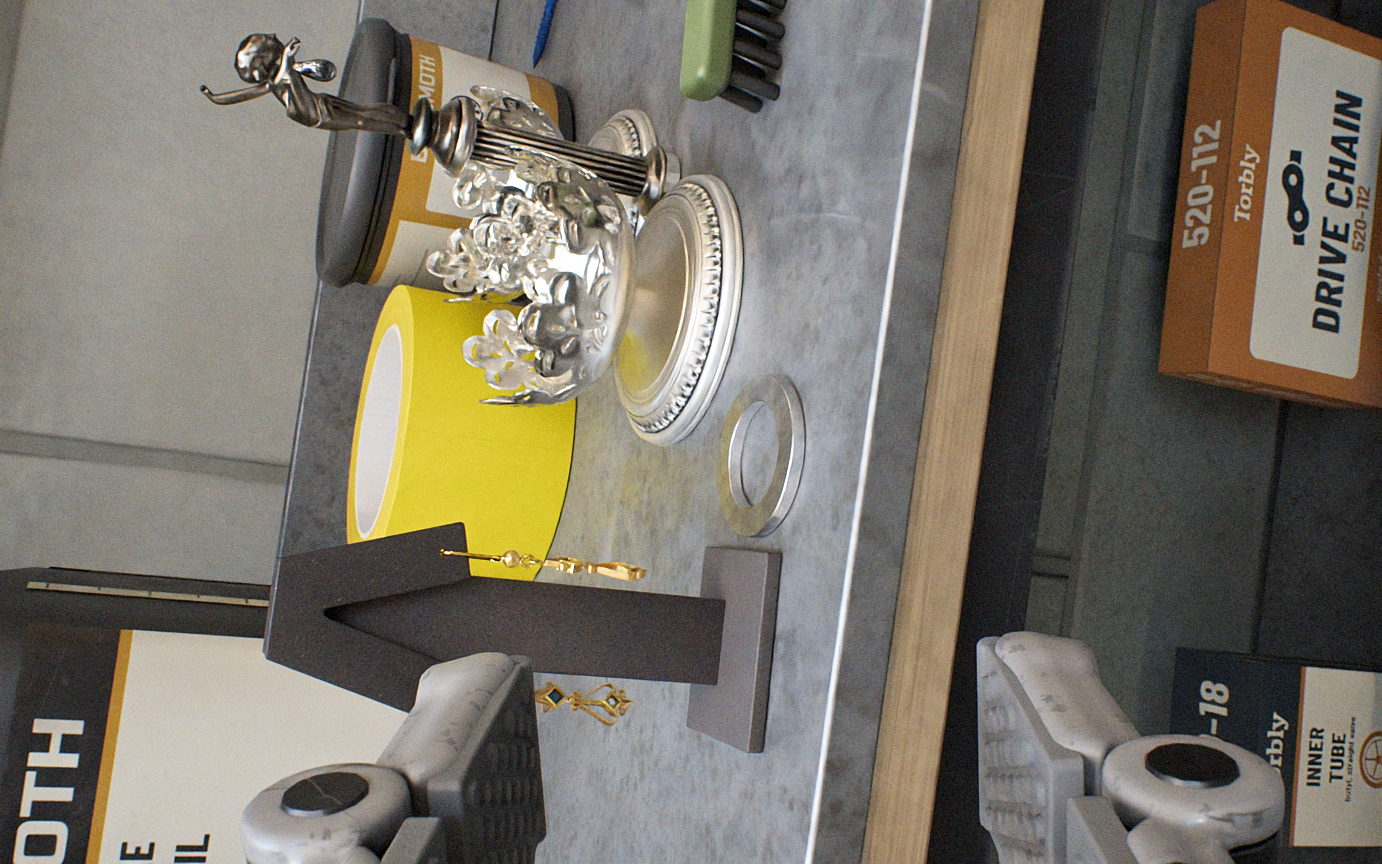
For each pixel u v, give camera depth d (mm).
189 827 415
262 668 426
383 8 640
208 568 629
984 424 281
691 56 327
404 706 273
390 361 499
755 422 317
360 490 498
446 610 285
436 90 472
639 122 417
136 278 611
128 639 414
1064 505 844
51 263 596
